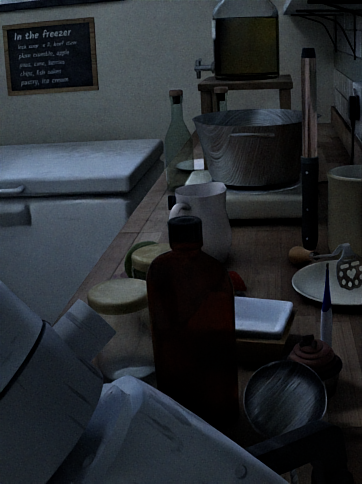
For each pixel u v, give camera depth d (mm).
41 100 2482
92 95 2472
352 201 990
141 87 2459
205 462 214
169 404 221
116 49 2413
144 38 2398
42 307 1987
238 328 717
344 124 2000
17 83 2455
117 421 198
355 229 1003
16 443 171
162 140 2525
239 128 1178
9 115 2503
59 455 177
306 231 1069
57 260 1934
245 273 1004
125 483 198
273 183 1247
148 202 1425
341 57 2107
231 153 1212
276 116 1401
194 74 2439
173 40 2399
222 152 1221
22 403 175
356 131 1777
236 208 1224
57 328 212
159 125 2506
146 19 2374
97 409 218
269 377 620
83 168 1936
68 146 2329
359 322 827
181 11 2362
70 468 194
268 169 1225
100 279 992
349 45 1730
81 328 211
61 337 209
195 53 2413
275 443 252
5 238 1915
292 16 2360
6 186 1855
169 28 2384
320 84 2440
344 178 986
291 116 1380
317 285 934
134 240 1176
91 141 2412
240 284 933
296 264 1036
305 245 1080
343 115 2109
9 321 186
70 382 191
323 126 2406
